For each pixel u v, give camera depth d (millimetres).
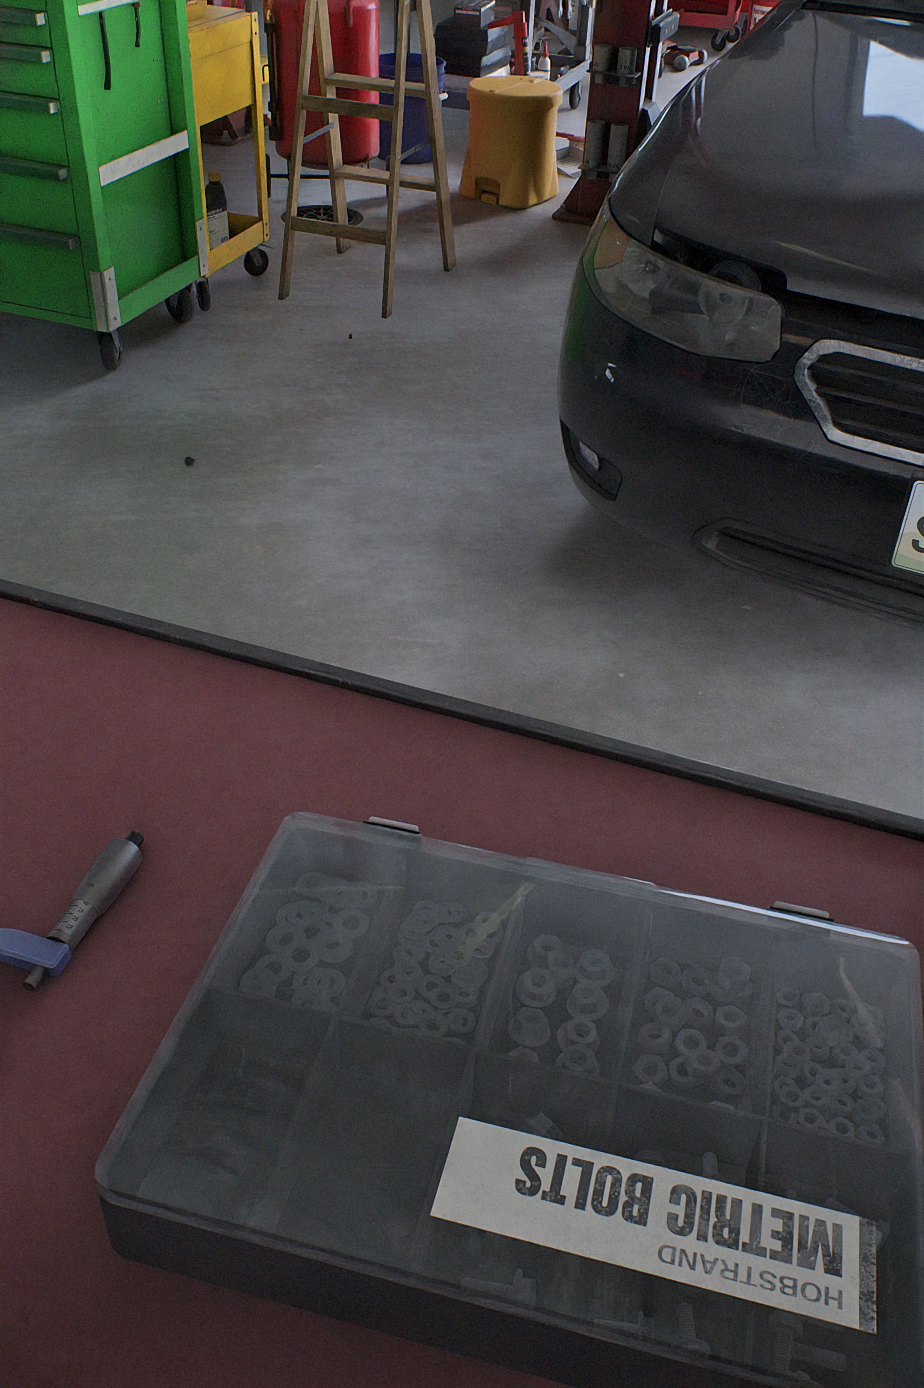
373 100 4594
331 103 3616
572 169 5191
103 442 3069
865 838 661
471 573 2654
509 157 4631
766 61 2573
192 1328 445
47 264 3203
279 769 686
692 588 2641
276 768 687
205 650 772
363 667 2372
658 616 2551
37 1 2812
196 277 3589
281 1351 440
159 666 757
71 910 579
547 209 4746
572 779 689
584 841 651
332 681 749
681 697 2336
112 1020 549
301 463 3022
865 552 2009
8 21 2864
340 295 3935
